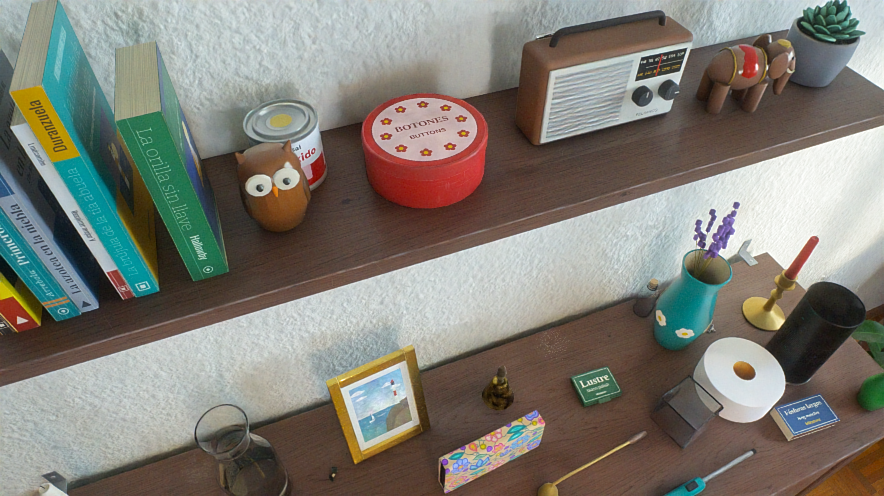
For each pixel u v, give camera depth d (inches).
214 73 22.86
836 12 27.45
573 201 23.32
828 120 27.11
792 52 25.72
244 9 21.55
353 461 39.15
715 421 41.31
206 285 20.49
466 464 35.81
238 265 21.12
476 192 23.70
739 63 25.64
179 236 18.97
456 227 22.36
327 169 24.64
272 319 34.79
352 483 38.56
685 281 40.20
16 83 14.14
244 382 38.26
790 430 39.83
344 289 35.31
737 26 31.79
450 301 40.47
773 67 25.62
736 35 32.27
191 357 34.50
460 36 25.86
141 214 20.87
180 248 19.34
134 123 15.68
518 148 25.63
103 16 19.85
